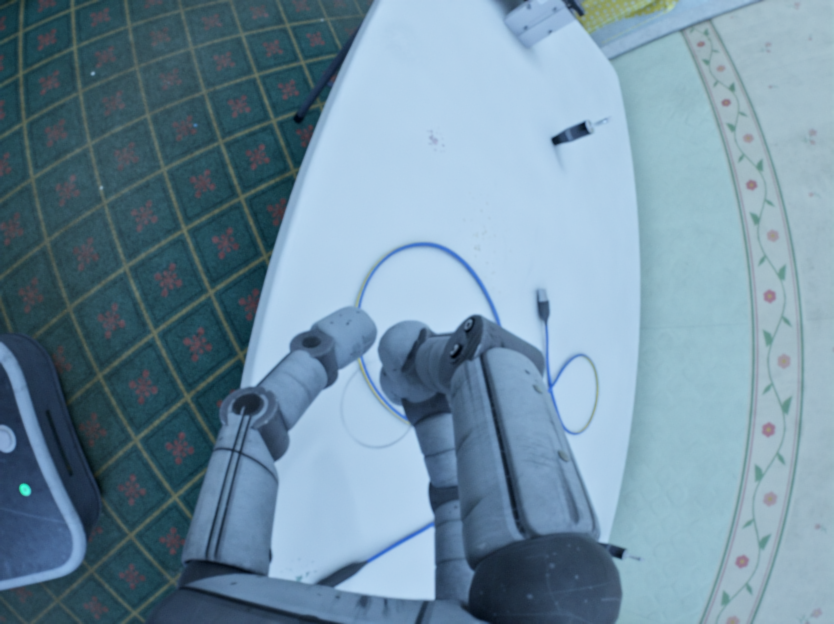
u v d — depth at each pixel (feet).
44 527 1.080
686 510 1.338
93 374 1.978
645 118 2.106
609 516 1.499
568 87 1.534
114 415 2.045
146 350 2.264
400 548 0.762
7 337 1.261
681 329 1.673
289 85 3.094
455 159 0.968
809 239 1.116
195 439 2.423
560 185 1.324
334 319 0.414
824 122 1.006
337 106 0.754
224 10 2.624
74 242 1.929
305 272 0.688
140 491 2.071
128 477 2.033
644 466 1.621
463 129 1.002
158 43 2.252
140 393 2.199
